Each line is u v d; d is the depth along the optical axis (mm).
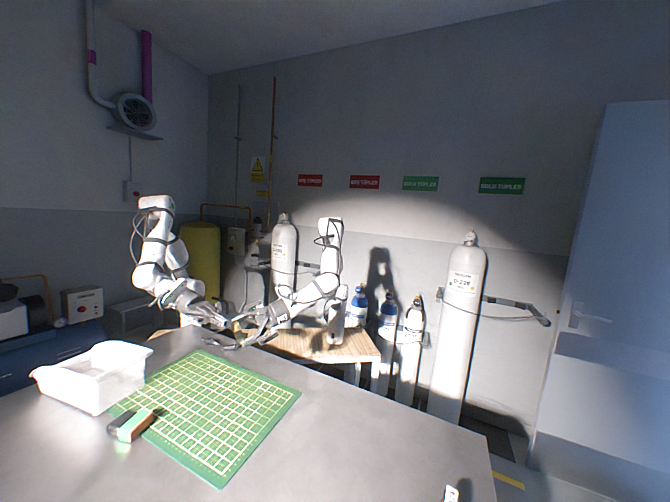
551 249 1591
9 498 434
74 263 1907
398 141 1922
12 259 1630
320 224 1069
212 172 2781
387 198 1996
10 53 1516
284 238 2163
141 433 570
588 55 1441
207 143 2774
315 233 2300
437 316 1917
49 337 1552
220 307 818
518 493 1367
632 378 1288
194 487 475
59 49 1693
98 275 2051
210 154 2770
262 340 723
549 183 1565
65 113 1759
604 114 1237
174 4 1747
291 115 2296
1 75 1498
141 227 2291
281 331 1446
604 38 1408
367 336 1475
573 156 1507
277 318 769
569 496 1374
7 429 556
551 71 1514
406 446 599
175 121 2436
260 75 2399
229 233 2605
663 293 1215
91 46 1761
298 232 2377
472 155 1726
